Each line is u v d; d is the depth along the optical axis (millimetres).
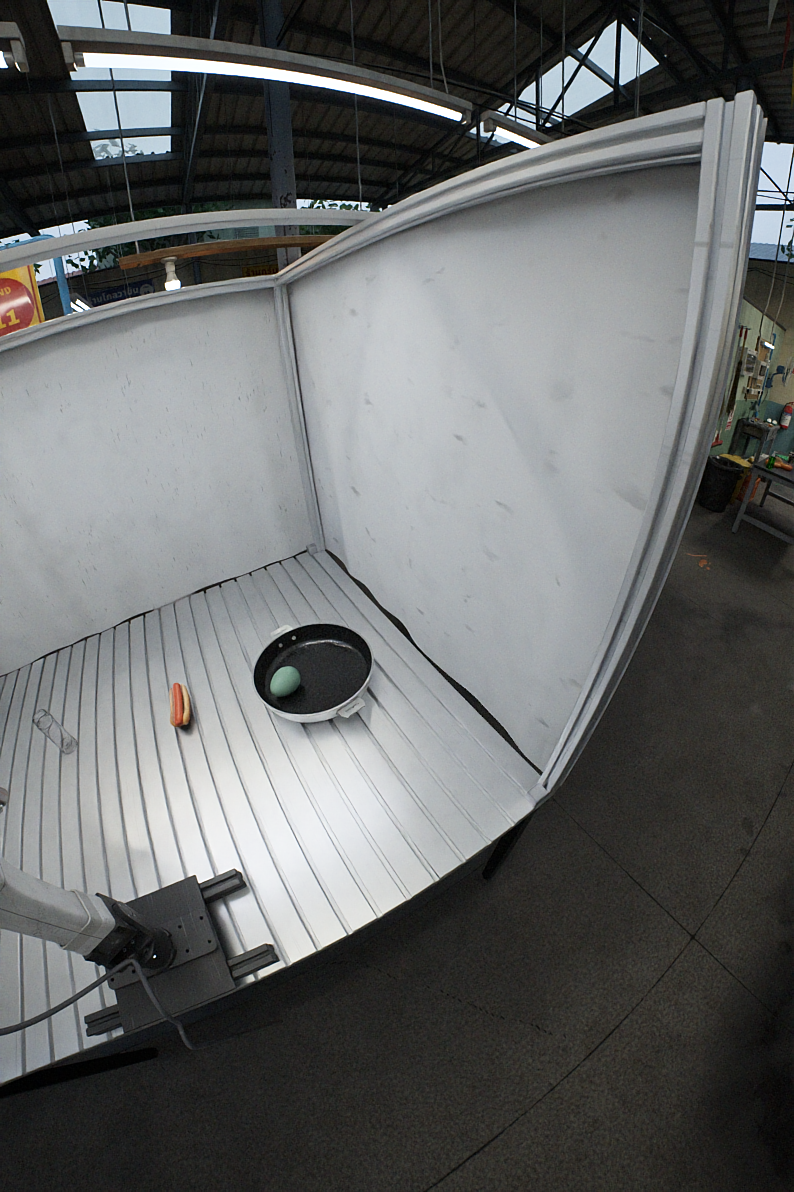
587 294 289
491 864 1000
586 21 1488
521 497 488
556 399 379
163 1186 331
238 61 460
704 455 261
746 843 1058
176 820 583
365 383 700
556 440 403
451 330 457
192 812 600
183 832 567
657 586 340
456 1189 383
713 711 1585
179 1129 443
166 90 1768
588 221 247
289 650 935
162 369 785
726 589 2348
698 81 1319
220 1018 718
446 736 745
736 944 781
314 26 1546
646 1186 333
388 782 668
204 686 850
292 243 1268
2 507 684
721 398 237
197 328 781
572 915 994
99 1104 442
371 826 600
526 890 1086
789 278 3121
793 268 3007
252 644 965
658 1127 431
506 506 521
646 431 304
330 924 464
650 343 262
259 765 691
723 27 1198
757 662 1792
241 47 429
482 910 1043
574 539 431
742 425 3650
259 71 489
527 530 502
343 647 945
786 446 4261
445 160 3651
